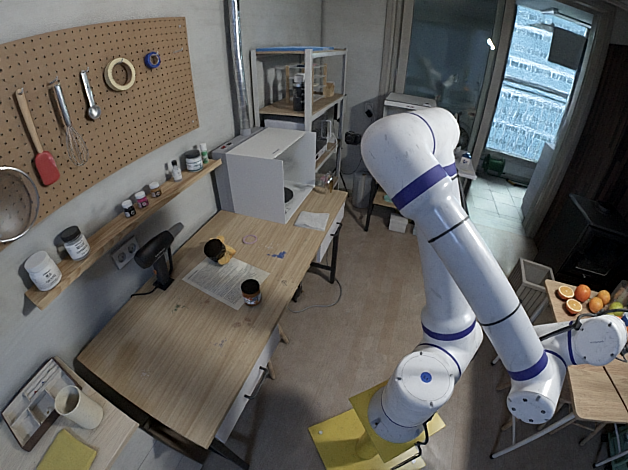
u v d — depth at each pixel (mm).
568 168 1985
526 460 1034
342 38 2135
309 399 1407
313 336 1724
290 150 1587
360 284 2068
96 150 731
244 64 1347
